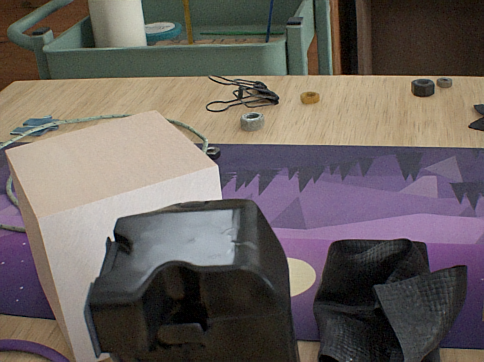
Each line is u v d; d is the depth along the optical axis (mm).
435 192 489
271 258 265
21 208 398
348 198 493
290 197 501
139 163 362
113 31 895
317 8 972
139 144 382
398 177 513
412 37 2398
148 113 420
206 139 580
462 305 341
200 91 704
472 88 654
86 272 343
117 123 411
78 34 909
